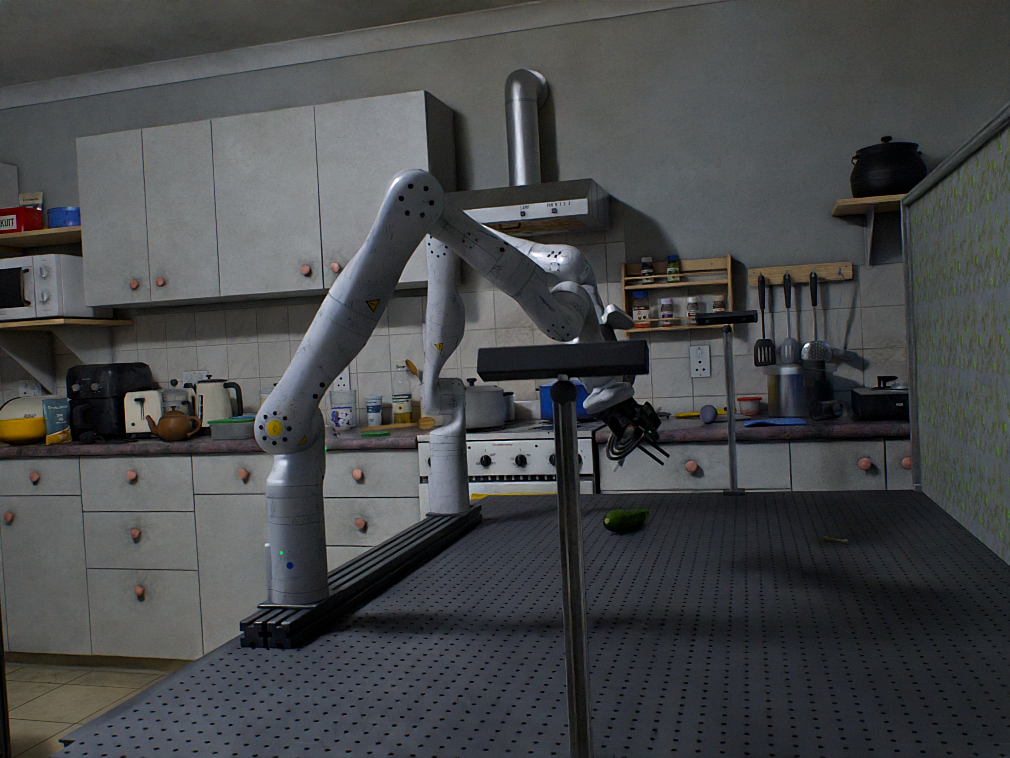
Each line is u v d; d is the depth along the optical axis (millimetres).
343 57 3841
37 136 4264
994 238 1682
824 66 3341
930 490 2396
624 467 3009
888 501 2389
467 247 1506
